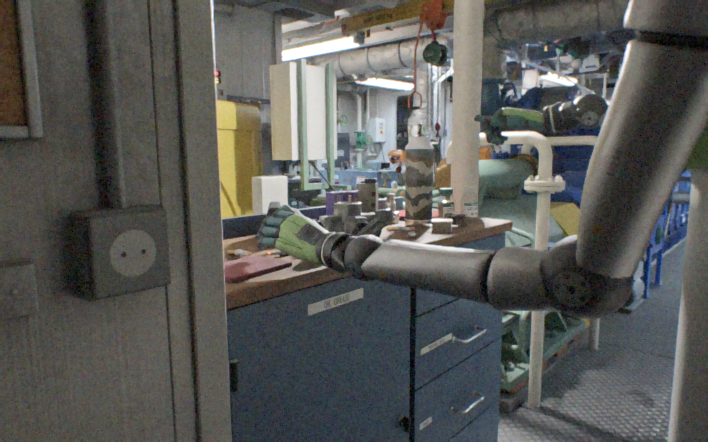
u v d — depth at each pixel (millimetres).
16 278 475
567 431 1913
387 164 6377
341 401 984
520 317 2163
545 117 1086
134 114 558
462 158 1624
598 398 2165
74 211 516
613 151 481
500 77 3977
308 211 1410
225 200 2478
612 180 486
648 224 495
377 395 1072
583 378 2357
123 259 523
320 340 922
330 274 912
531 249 618
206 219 630
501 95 4121
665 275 4280
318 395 932
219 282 653
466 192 1467
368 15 4078
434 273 674
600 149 497
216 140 630
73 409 538
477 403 1357
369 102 8824
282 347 853
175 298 616
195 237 621
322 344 927
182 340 629
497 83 4029
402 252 719
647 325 3062
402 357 1130
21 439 503
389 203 1444
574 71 5904
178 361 627
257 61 4237
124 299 569
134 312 579
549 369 2360
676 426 645
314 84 2516
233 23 4028
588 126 1059
